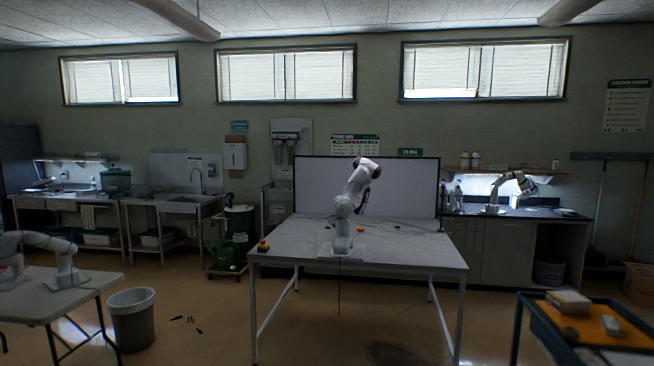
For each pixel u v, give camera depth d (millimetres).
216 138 4418
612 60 3546
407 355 2556
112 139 4669
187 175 4573
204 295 3503
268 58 4179
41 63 4646
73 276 2119
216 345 2669
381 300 3413
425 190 3228
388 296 3498
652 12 3188
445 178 4034
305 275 4018
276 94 4252
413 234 2735
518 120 3795
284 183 4373
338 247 2204
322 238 2620
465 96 3932
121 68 4526
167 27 3713
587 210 3839
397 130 4029
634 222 3780
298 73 4161
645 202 3727
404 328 2916
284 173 4327
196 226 4539
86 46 4490
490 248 3461
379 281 3812
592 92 3628
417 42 3813
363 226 2971
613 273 3906
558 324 1560
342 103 4079
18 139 4520
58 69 4619
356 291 3609
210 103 4349
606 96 3612
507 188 3940
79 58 4562
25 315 1761
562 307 1643
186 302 3354
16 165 4504
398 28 3728
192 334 2815
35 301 1911
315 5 3077
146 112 4516
